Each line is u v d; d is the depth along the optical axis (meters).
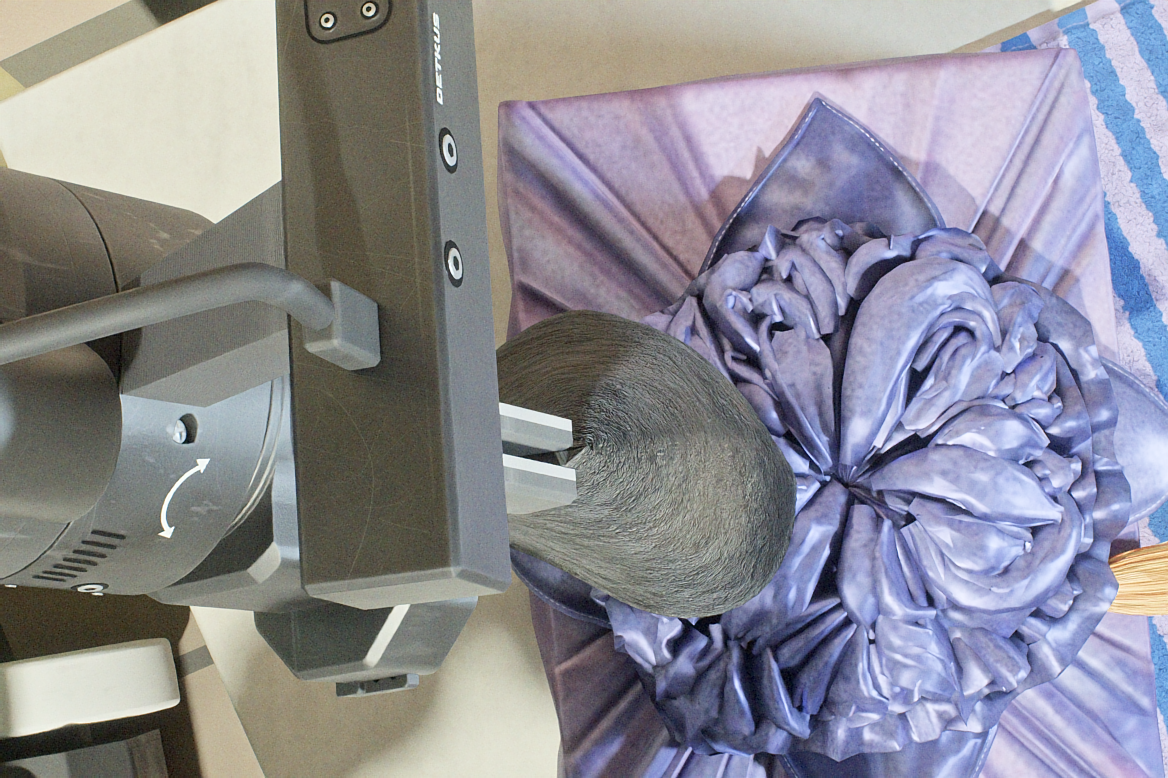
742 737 0.822
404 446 0.398
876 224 0.853
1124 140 0.944
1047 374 0.818
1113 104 0.946
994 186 0.864
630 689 0.854
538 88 0.950
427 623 0.548
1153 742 0.847
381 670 0.549
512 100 0.870
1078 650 0.827
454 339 0.404
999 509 0.794
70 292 0.457
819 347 0.808
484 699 0.930
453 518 0.393
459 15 0.430
